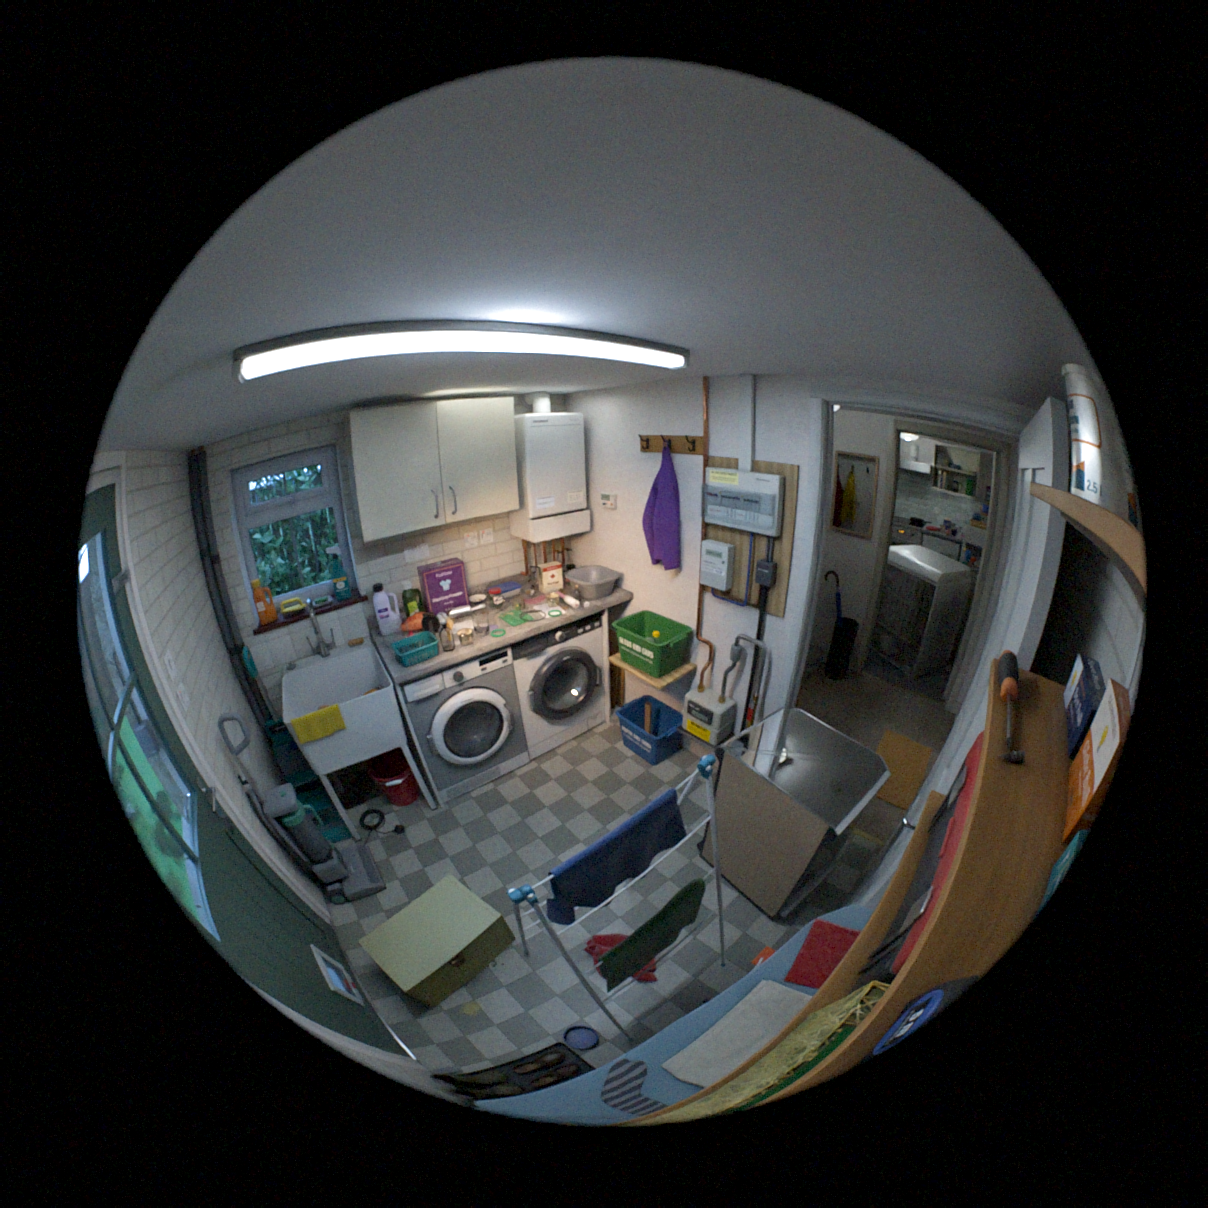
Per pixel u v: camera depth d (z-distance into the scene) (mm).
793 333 790
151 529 689
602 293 609
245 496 1518
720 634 2051
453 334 685
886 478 2484
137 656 500
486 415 1885
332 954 872
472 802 2034
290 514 1726
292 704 1590
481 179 216
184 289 102
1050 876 79
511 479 2086
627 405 2105
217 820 676
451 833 1813
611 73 67
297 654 1779
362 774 2127
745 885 1421
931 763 1974
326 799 1680
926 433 2146
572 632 2308
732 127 135
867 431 2499
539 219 321
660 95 100
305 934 788
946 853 277
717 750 1444
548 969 1145
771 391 1481
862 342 737
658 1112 97
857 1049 57
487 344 744
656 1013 935
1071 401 164
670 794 907
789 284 489
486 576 2482
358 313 497
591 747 2495
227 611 1410
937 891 228
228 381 538
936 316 421
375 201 197
